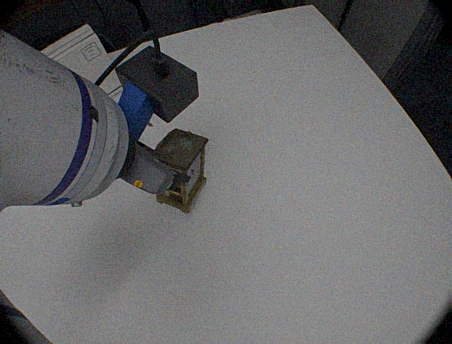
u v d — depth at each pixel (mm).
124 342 361
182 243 430
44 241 439
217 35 678
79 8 2305
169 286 399
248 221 442
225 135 527
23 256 427
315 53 629
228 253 419
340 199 452
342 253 409
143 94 201
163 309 383
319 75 593
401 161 480
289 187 467
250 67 614
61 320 375
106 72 200
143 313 381
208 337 362
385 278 385
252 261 412
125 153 177
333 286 386
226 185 475
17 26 2326
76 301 390
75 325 372
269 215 445
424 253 397
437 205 434
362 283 385
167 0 2224
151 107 215
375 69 1264
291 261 408
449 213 424
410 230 417
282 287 391
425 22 846
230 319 373
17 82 92
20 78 94
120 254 426
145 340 362
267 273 402
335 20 1434
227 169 490
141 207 463
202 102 570
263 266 407
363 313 364
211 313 378
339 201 450
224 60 630
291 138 516
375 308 365
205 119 548
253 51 641
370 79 583
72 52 443
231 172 487
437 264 385
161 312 381
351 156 490
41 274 411
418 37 915
